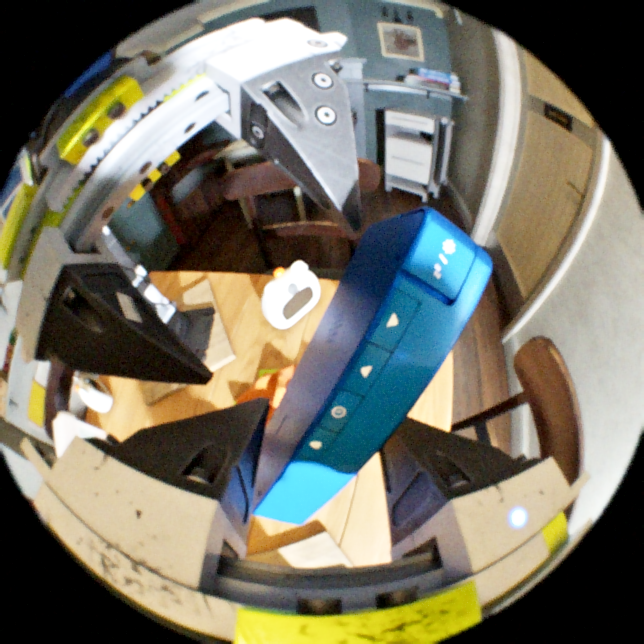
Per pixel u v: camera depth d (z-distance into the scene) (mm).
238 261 1749
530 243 926
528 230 924
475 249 51
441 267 52
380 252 72
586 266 424
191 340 460
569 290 556
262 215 2062
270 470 82
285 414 103
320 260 1636
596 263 356
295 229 850
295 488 72
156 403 415
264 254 923
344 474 70
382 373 59
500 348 1126
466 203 1635
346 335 70
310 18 565
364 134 1685
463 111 1150
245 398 400
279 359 443
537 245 860
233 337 484
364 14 532
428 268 52
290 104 51
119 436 373
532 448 651
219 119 67
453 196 1881
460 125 1318
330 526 275
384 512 277
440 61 878
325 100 52
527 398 287
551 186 593
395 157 1678
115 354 55
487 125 901
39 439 511
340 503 296
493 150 942
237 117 59
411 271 52
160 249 1641
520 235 1022
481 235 1499
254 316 502
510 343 1047
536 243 864
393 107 1547
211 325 477
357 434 64
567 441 170
